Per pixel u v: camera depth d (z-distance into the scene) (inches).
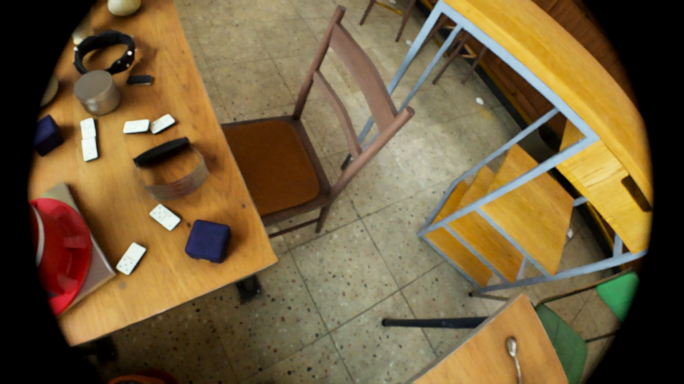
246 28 69.78
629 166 23.83
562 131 74.59
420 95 77.60
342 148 61.37
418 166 65.57
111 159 18.18
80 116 18.69
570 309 60.78
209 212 18.77
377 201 57.97
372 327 46.60
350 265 50.29
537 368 20.54
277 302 44.10
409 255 54.64
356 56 26.08
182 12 66.25
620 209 26.91
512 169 46.71
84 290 13.95
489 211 40.72
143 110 20.51
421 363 46.10
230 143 33.70
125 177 17.99
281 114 60.60
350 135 28.96
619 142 23.41
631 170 23.86
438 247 55.10
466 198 52.11
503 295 56.91
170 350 36.70
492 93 90.32
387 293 49.99
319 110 64.25
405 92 76.21
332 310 46.00
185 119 21.26
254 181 32.49
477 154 73.83
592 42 58.66
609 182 26.31
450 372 18.61
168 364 35.81
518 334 21.45
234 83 60.66
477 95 86.73
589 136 25.31
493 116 84.29
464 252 55.70
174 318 38.71
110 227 16.38
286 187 33.31
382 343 45.87
